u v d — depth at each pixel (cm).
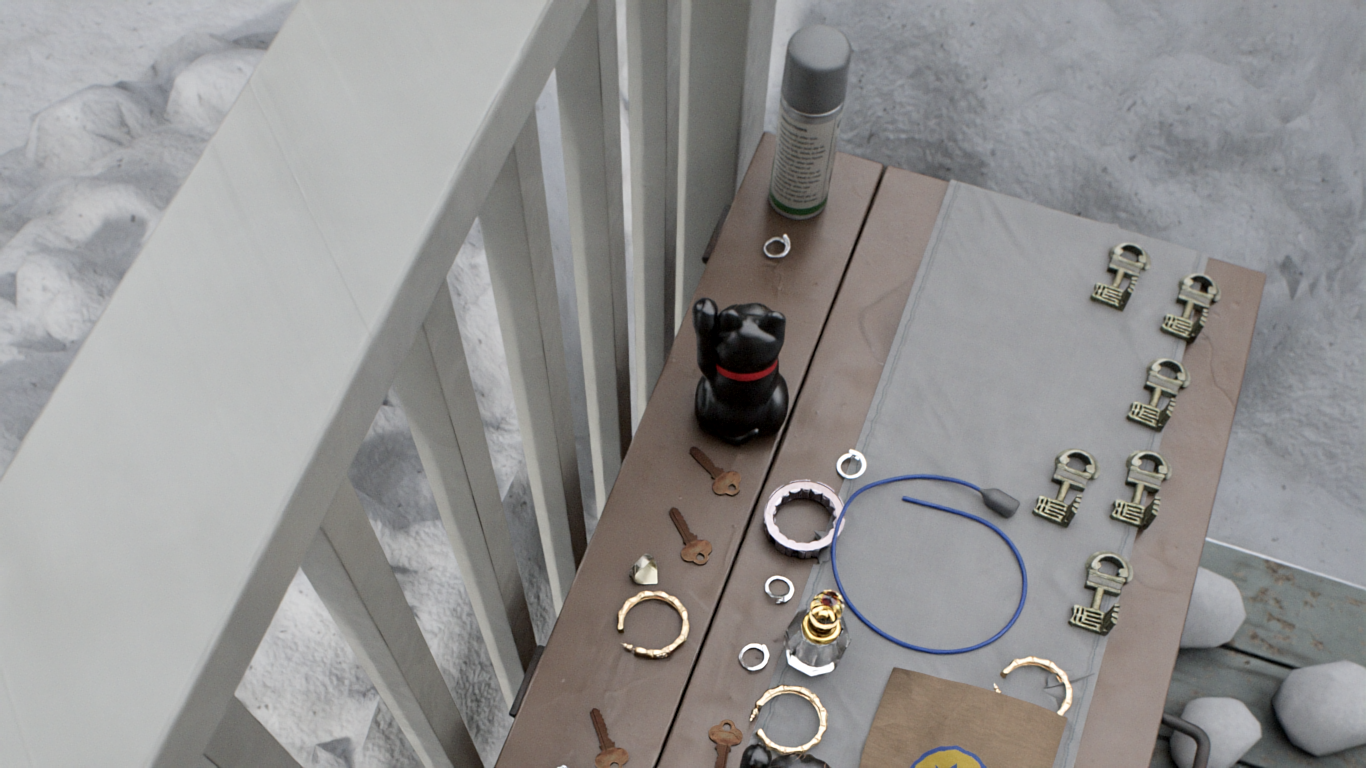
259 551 44.4
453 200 50.2
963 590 89.7
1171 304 97.8
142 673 42.8
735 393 88.9
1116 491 92.3
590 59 72.9
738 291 98.2
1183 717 137.2
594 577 90.1
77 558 44.2
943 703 85.6
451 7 52.8
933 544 90.9
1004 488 92.4
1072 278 98.6
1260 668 143.8
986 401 94.8
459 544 84.5
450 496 78.0
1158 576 90.2
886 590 89.7
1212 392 95.3
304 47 52.0
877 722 86.0
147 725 42.1
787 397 91.4
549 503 101.2
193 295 47.9
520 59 52.0
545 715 86.6
